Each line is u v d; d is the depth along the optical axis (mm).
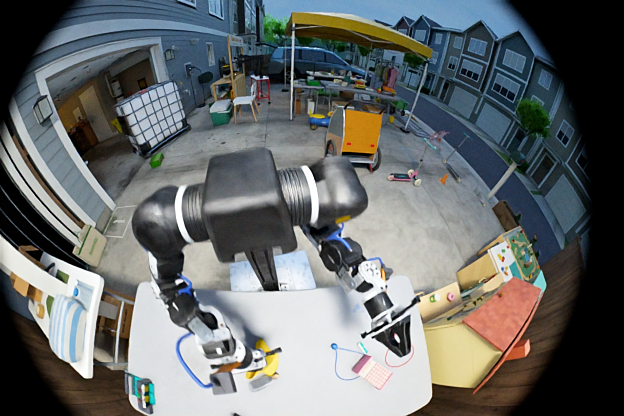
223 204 185
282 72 5591
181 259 290
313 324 505
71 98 1887
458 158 2903
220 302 541
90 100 2425
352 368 395
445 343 356
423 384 298
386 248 1481
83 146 3227
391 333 253
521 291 233
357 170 2217
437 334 412
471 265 1052
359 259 392
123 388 349
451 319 420
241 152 247
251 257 363
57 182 704
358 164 2309
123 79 3095
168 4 1381
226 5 4240
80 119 2519
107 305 707
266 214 208
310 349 449
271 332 485
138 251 1365
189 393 302
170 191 245
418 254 1422
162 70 2337
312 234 444
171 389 294
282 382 373
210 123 3255
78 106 2286
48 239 568
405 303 527
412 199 1906
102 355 516
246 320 507
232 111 3684
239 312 524
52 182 630
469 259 1316
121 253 1319
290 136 2763
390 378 349
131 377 258
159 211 199
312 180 245
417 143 3014
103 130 3462
